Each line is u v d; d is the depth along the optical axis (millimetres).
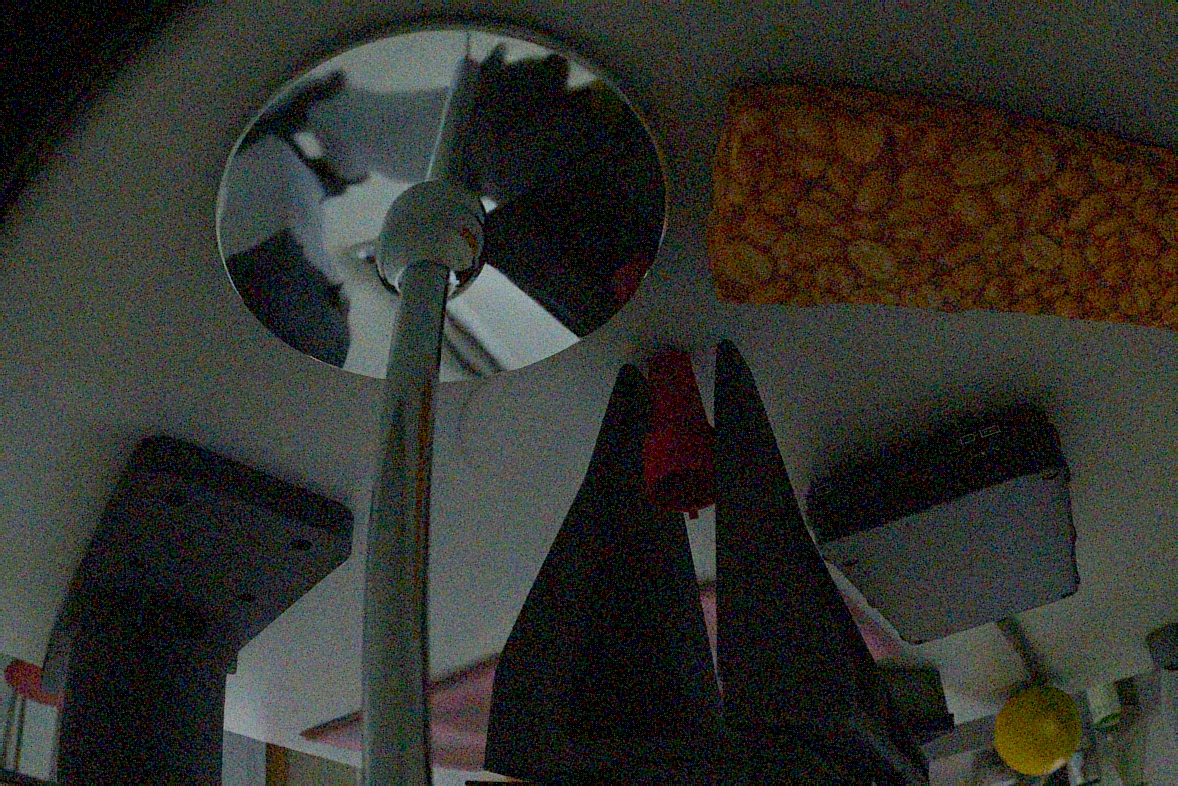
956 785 1620
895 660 385
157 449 140
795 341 159
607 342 151
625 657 148
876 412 187
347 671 293
